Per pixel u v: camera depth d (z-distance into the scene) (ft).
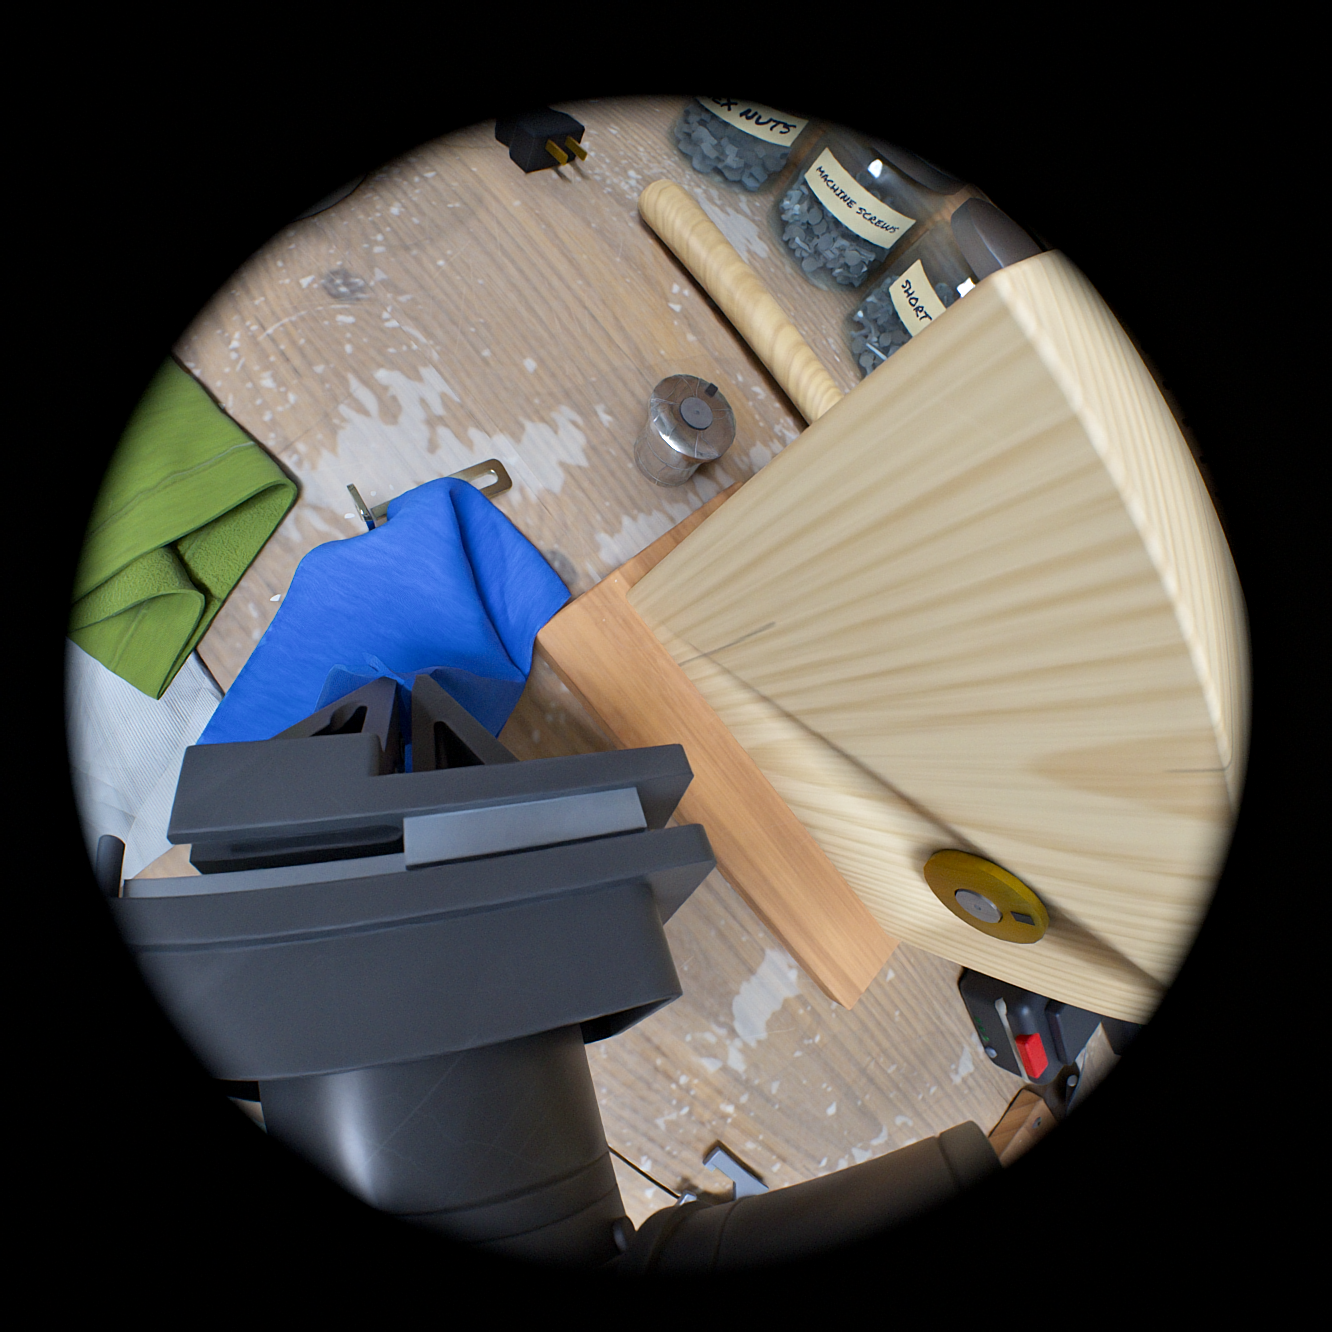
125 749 0.487
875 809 0.547
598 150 0.808
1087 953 0.418
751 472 0.836
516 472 0.695
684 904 0.716
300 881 0.245
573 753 0.683
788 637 0.464
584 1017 0.229
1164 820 0.281
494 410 0.693
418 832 0.262
